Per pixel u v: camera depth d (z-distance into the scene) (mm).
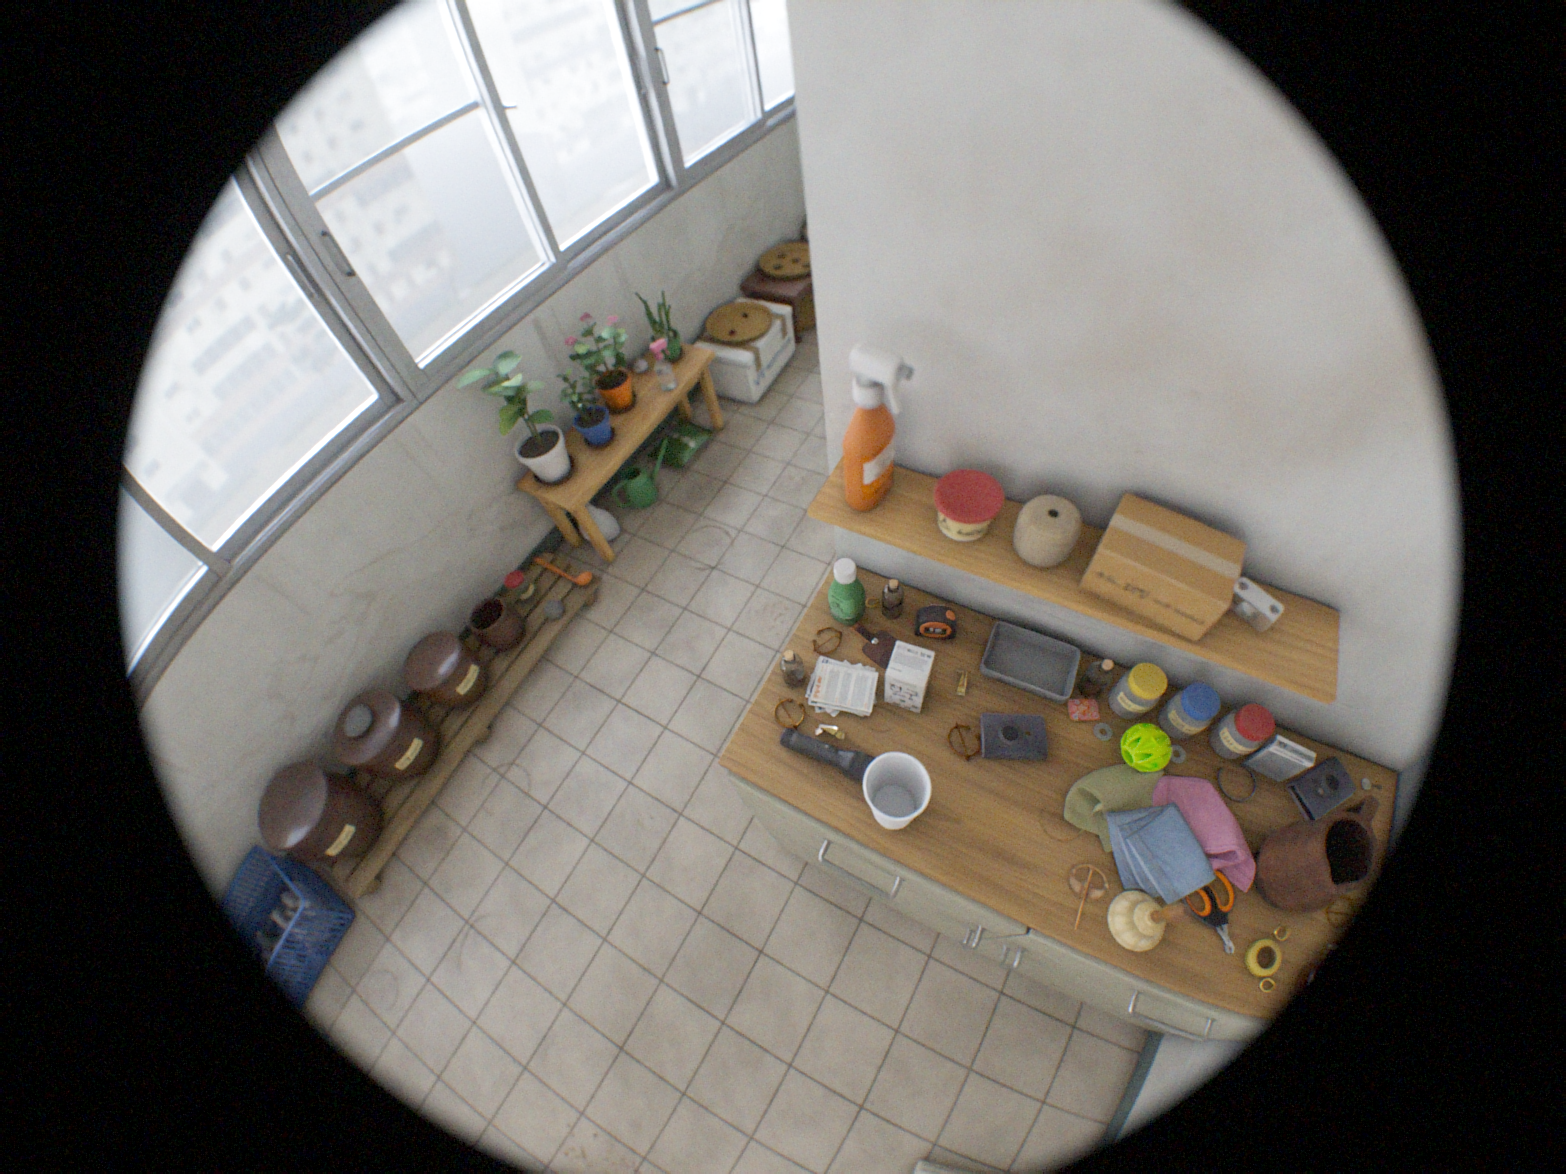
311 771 1519
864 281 665
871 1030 1353
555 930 1565
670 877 1625
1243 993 666
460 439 1823
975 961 1417
